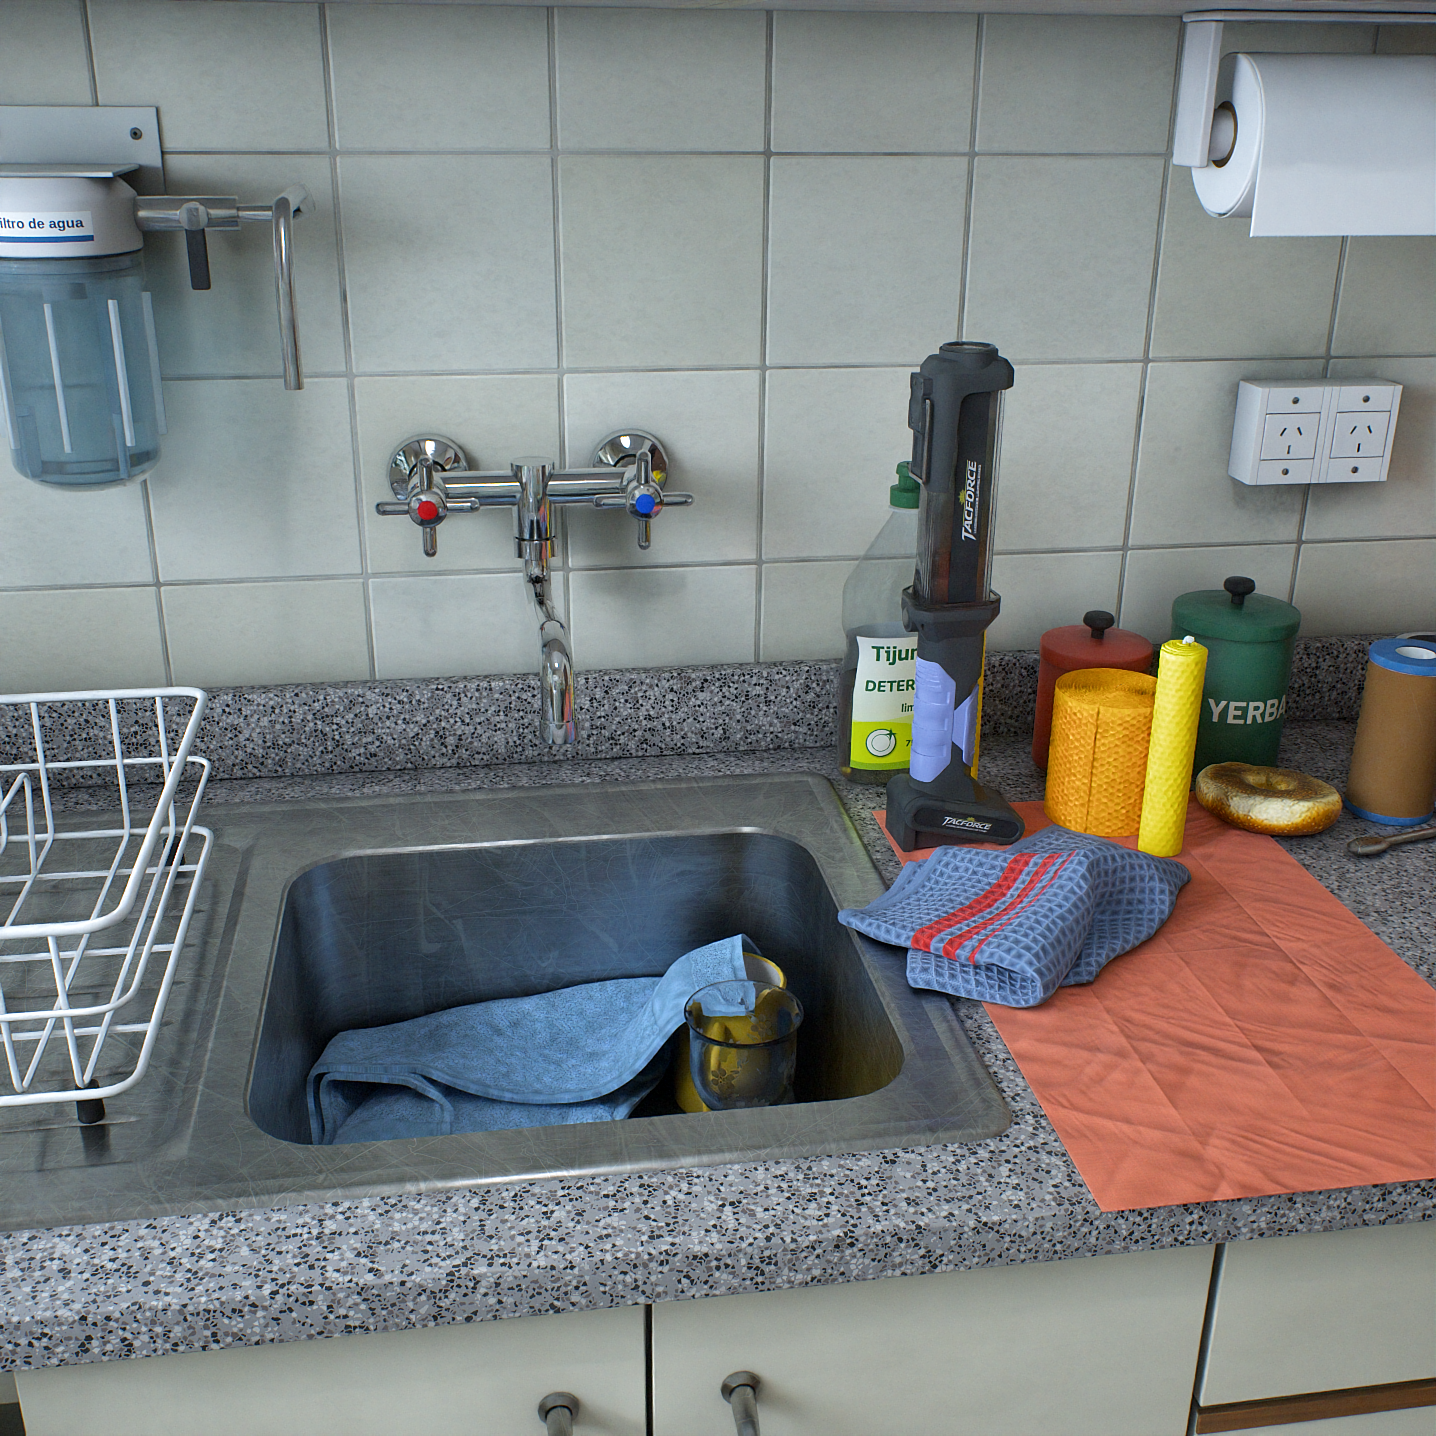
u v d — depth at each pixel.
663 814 1.182
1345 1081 0.880
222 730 1.221
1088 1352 0.850
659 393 1.200
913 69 1.142
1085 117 1.174
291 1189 0.782
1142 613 1.333
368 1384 0.781
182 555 1.189
